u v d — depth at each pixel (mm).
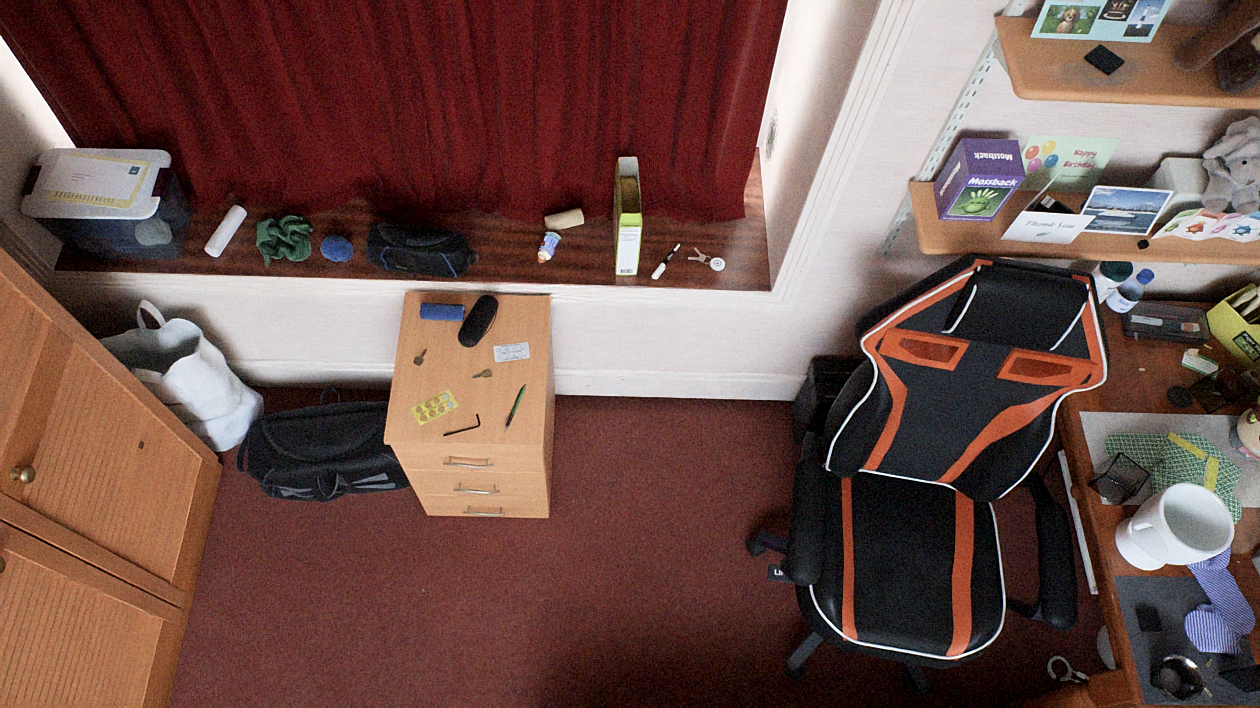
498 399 2172
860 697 2499
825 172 1884
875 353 1948
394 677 2475
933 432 2113
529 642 2534
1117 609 1895
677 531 2704
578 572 2633
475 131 2225
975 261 1730
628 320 2490
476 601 2582
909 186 1893
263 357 2725
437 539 2663
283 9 1897
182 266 2295
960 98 1677
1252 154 1632
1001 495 2211
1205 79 1438
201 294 2388
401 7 1865
